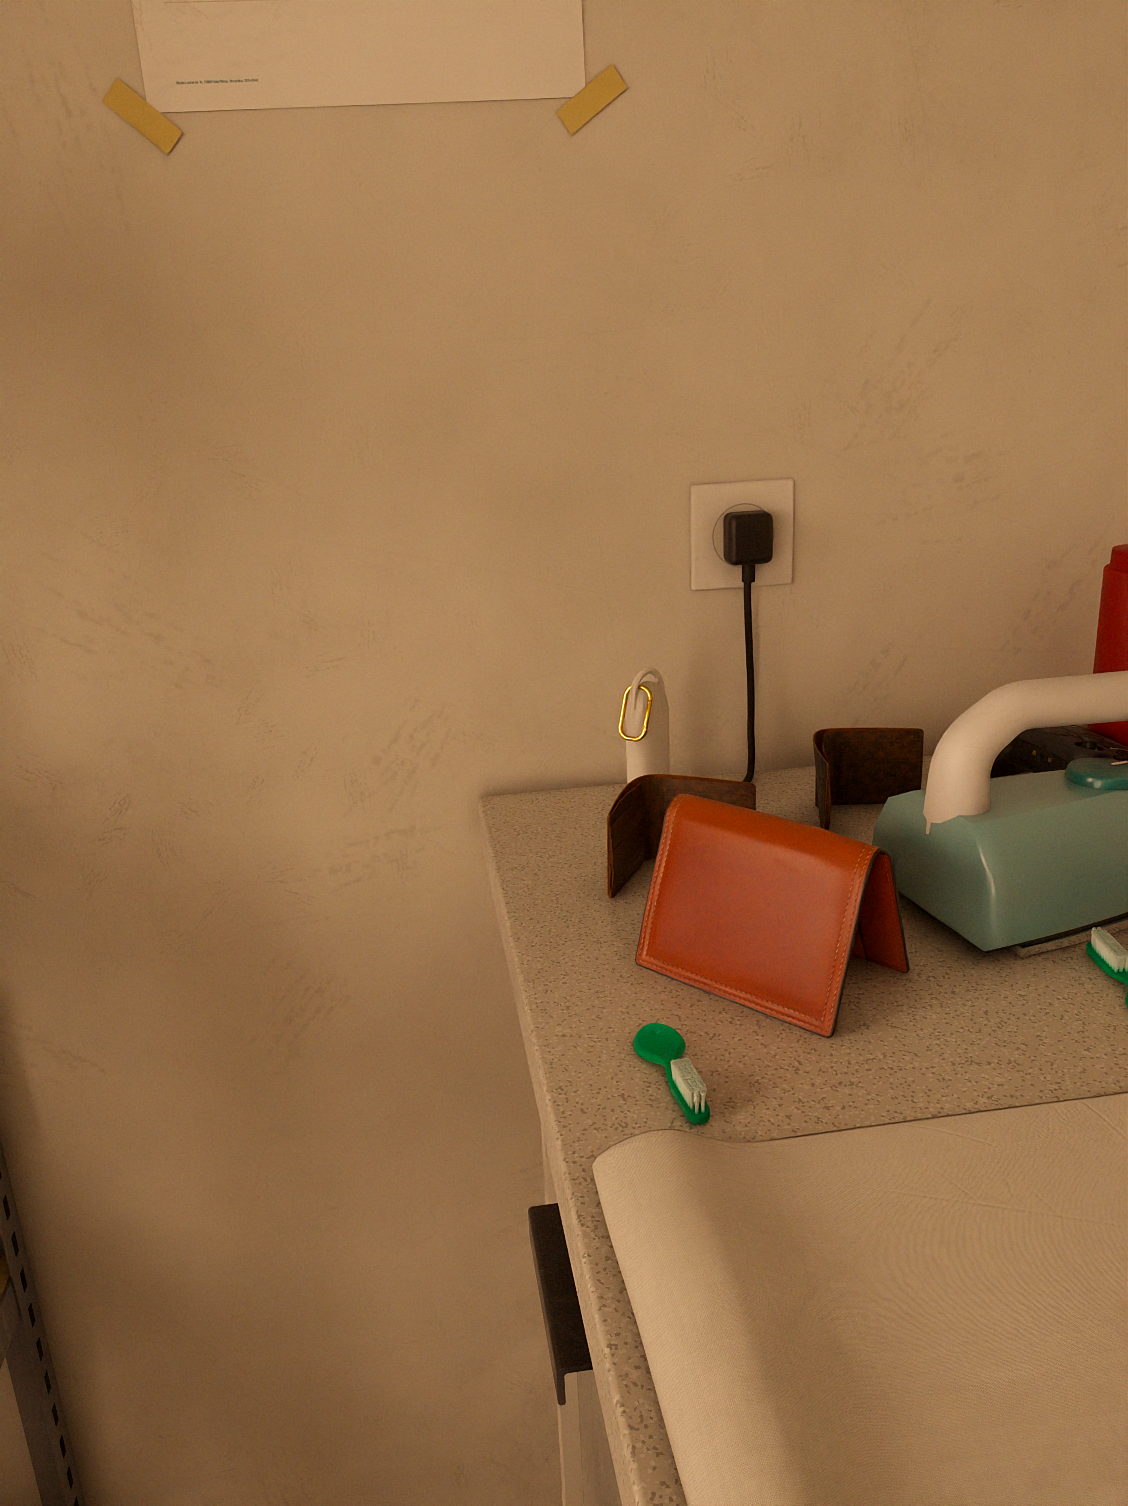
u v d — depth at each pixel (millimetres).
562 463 904
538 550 922
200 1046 1015
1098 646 938
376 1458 1184
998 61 858
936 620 988
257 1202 1071
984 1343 415
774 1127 542
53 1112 1015
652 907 684
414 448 885
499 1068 1063
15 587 876
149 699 916
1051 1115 534
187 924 978
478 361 872
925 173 875
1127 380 946
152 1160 1043
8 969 968
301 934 995
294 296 841
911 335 911
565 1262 657
